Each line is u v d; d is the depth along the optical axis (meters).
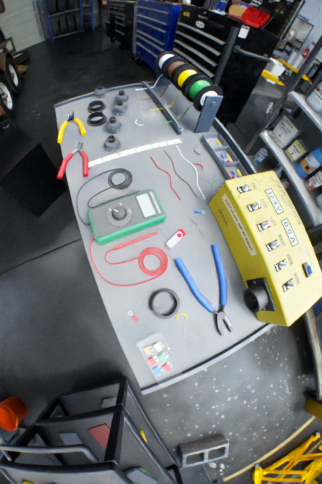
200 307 0.408
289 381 1.159
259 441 0.998
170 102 0.559
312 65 1.975
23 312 1.124
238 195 0.350
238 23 0.472
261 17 0.456
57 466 0.277
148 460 0.582
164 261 0.424
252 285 0.375
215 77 0.956
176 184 0.472
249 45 0.646
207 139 0.521
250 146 1.292
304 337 1.261
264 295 0.338
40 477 0.236
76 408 0.891
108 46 2.163
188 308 0.405
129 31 1.468
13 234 1.240
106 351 1.132
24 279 1.178
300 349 1.233
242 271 0.419
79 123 0.484
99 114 0.505
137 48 1.634
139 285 0.407
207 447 0.894
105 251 0.417
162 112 0.531
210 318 0.404
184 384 1.120
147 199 0.408
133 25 1.317
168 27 0.943
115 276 0.407
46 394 0.998
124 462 0.567
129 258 0.418
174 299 0.407
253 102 1.943
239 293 0.423
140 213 0.400
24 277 1.181
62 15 1.856
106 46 2.162
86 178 0.454
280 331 1.258
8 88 1.245
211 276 0.426
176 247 0.434
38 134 1.481
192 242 0.440
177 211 0.454
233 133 1.684
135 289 0.405
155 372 0.359
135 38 1.556
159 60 0.445
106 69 1.863
